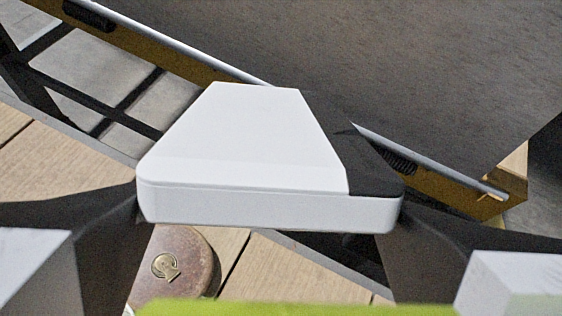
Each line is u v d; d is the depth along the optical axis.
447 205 0.707
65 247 0.055
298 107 0.162
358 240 0.806
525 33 0.406
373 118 0.582
